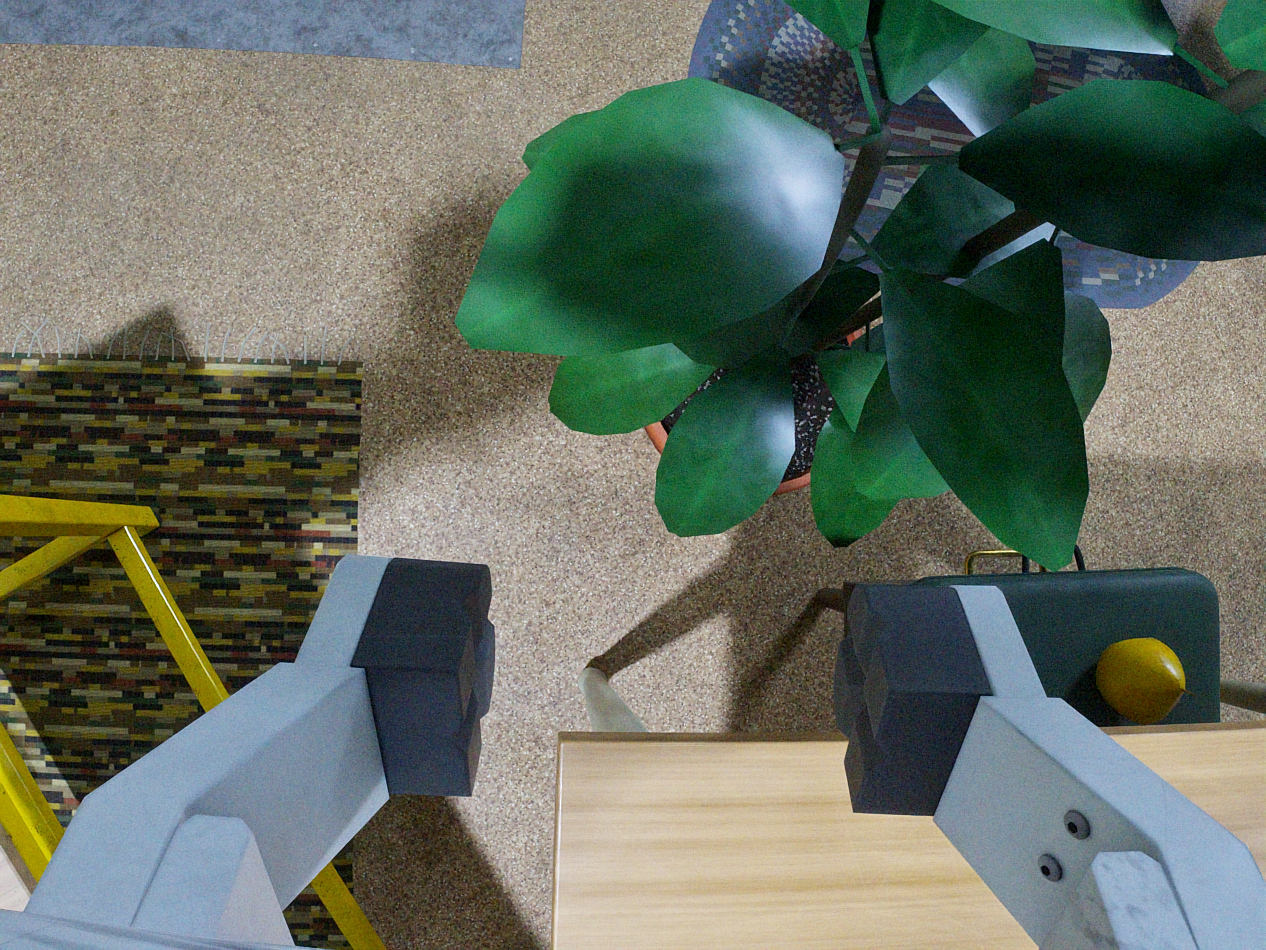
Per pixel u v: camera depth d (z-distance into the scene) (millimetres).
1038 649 915
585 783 517
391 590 88
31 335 1177
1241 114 467
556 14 1308
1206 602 953
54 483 1168
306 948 52
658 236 303
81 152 1199
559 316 288
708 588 1294
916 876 542
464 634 84
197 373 1205
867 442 563
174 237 1213
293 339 1230
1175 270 1429
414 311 1256
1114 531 1391
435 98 1276
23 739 1142
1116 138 374
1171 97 369
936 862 544
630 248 299
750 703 1293
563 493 1272
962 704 82
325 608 86
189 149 1222
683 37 1334
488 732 1239
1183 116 369
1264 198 373
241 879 62
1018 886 82
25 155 1187
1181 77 1454
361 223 1251
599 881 515
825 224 327
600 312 290
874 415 549
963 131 1387
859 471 581
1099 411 1399
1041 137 381
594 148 294
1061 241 1400
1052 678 915
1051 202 376
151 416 1192
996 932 548
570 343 286
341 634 83
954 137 1384
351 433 1230
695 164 311
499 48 1291
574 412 928
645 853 519
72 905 58
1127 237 366
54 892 58
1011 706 80
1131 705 864
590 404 914
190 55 1228
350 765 82
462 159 1277
